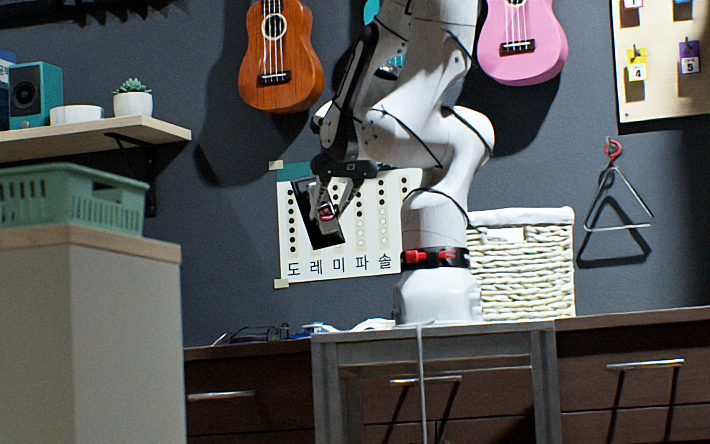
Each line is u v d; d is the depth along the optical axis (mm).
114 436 2465
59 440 2384
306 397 3876
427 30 3491
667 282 4131
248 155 4481
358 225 4372
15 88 4516
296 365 3890
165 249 2640
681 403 3629
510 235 4109
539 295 3860
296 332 4399
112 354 2479
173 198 4533
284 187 4441
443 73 3491
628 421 3658
